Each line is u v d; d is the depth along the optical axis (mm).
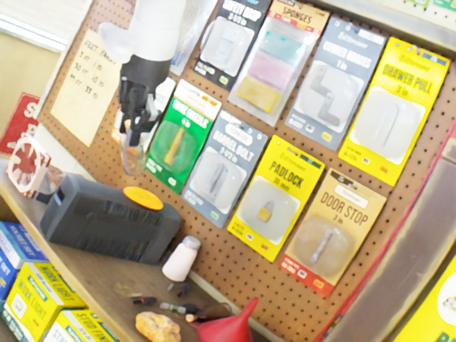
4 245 1221
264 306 953
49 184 1293
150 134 1329
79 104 1569
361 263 867
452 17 926
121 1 1609
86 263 978
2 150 2388
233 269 1039
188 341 822
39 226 1041
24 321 1081
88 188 1031
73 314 1022
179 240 1161
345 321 416
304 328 872
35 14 2477
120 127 854
